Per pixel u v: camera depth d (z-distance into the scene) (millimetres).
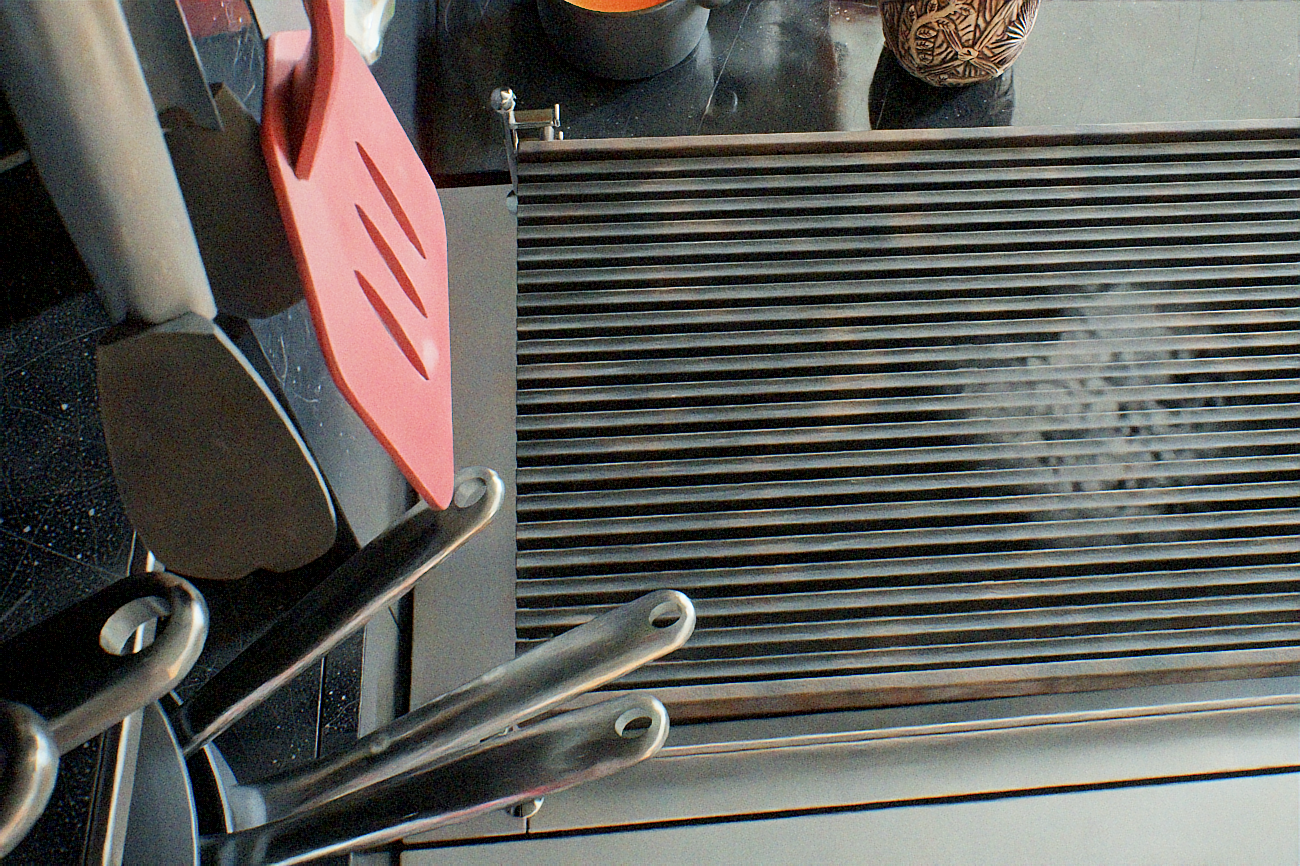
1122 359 839
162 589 302
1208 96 1032
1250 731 781
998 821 756
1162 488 796
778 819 757
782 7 1078
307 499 270
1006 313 857
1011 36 982
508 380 898
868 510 780
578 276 853
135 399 242
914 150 925
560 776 562
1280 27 1068
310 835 577
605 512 776
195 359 238
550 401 805
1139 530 781
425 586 825
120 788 408
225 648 710
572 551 757
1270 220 913
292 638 595
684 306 851
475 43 1057
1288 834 753
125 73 202
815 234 885
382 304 319
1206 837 752
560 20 994
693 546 763
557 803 759
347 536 703
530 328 830
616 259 861
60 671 295
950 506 784
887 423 809
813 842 750
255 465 261
